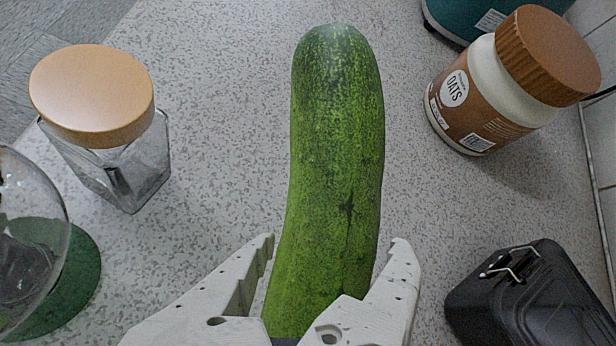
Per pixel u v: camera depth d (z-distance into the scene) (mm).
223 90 307
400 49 422
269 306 130
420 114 387
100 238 226
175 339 72
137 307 218
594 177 451
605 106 480
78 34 1252
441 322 291
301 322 119
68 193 230
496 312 244
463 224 344
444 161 370
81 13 1291
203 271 241
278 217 277
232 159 283
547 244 291
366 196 121
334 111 115
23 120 1071
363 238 122
